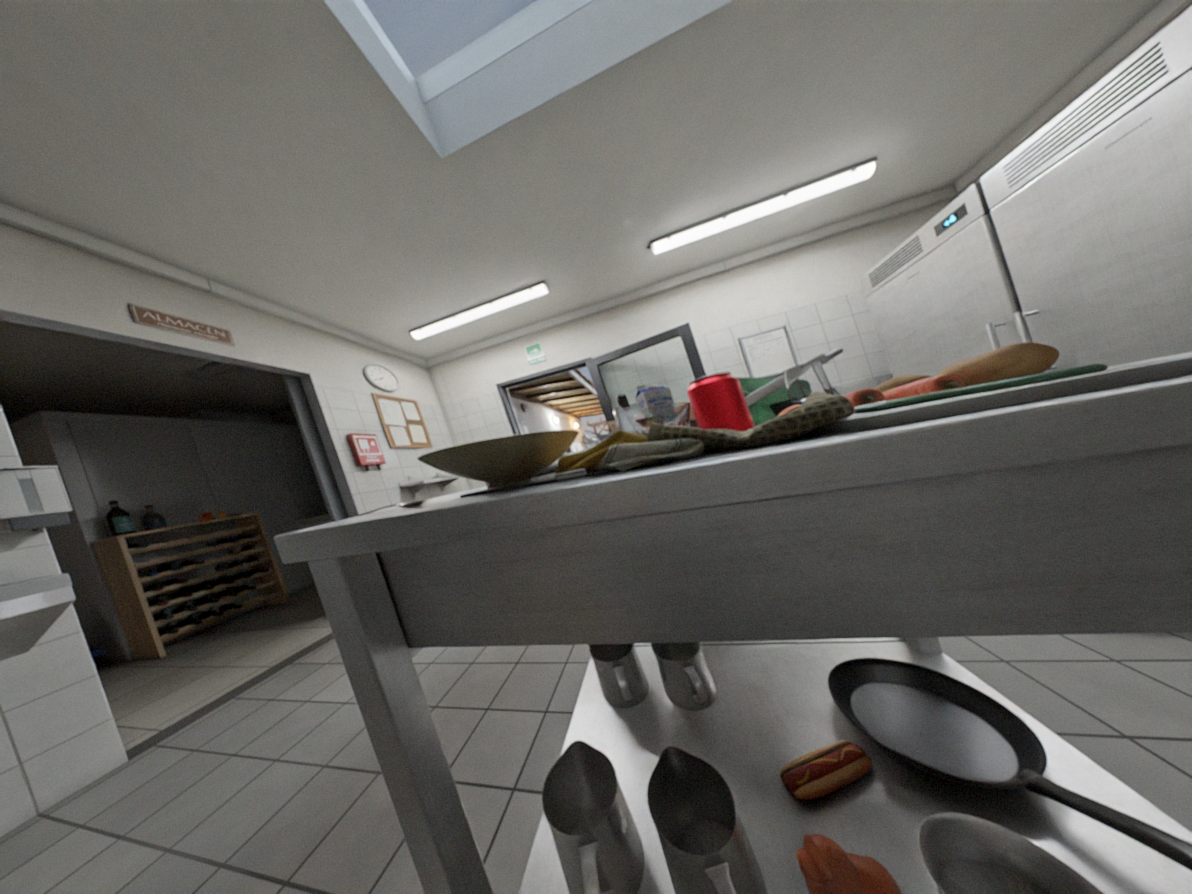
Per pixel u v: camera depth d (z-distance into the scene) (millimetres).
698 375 2221
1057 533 186
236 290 1659
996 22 1101
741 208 1771
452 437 3088
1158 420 140
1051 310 1126
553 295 2320
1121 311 972
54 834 770
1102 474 178
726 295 2344
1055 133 986
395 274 1781
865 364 2165
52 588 782
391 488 2232
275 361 1769
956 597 201
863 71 1179
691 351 2216
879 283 1790
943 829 350
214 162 1070
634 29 988
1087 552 183
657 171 1438
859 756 460
